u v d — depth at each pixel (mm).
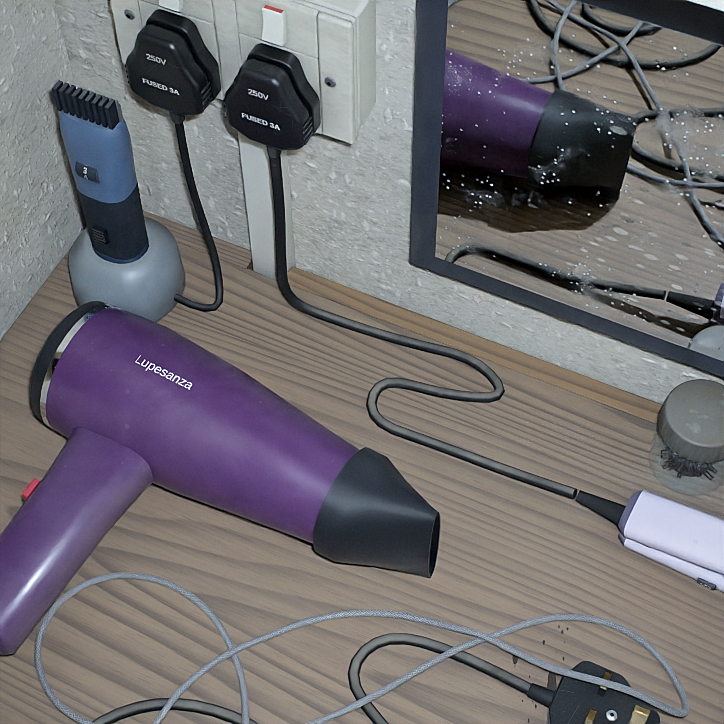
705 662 797
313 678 794
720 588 812
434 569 831
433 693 789
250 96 759
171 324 931
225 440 794
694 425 818
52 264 980
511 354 915
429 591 823
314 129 780
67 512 789
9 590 765
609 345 883
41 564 773
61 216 968
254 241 937
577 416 888
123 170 839
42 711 785
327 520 781
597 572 829
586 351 898
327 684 792
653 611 815
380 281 939
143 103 905
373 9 745
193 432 796
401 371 908
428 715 782
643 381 896
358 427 885
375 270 932
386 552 790
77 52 895
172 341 828
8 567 771
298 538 843
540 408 892
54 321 933
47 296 944
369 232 903
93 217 875
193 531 846
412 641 798
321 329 927
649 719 756
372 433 883
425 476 865
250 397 808
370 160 849
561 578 827
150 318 924
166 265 913
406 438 876
